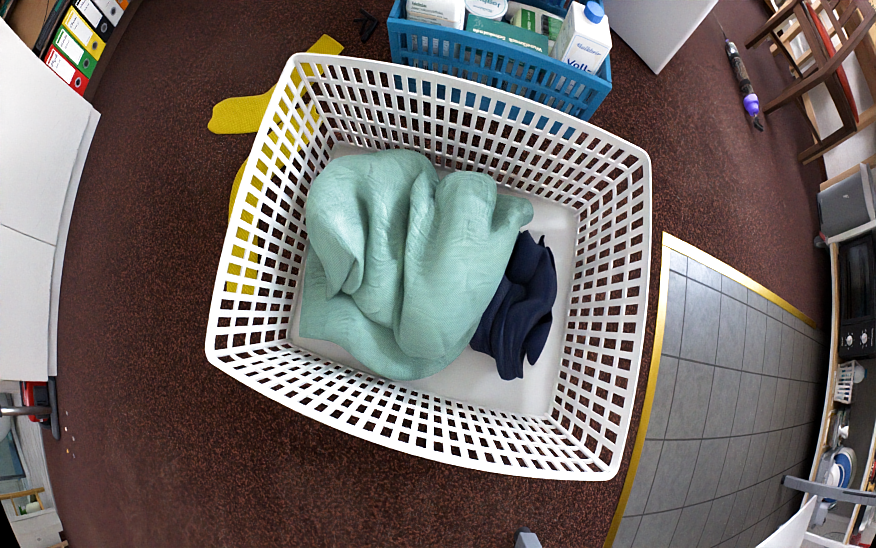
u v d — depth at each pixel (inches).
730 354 21.01
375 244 15.80
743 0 35.00
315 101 17.16
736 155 25.06
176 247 20.48
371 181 16.18
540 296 18.13
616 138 13.60
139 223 20.57
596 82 16.64
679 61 26.61
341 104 17.43
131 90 23.31
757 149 25.83
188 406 18.31
